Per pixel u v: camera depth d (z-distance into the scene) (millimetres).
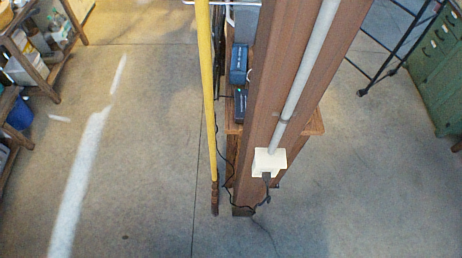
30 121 1703
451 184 1530
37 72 1542
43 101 1832
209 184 1514
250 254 1307
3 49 1725
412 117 1835
